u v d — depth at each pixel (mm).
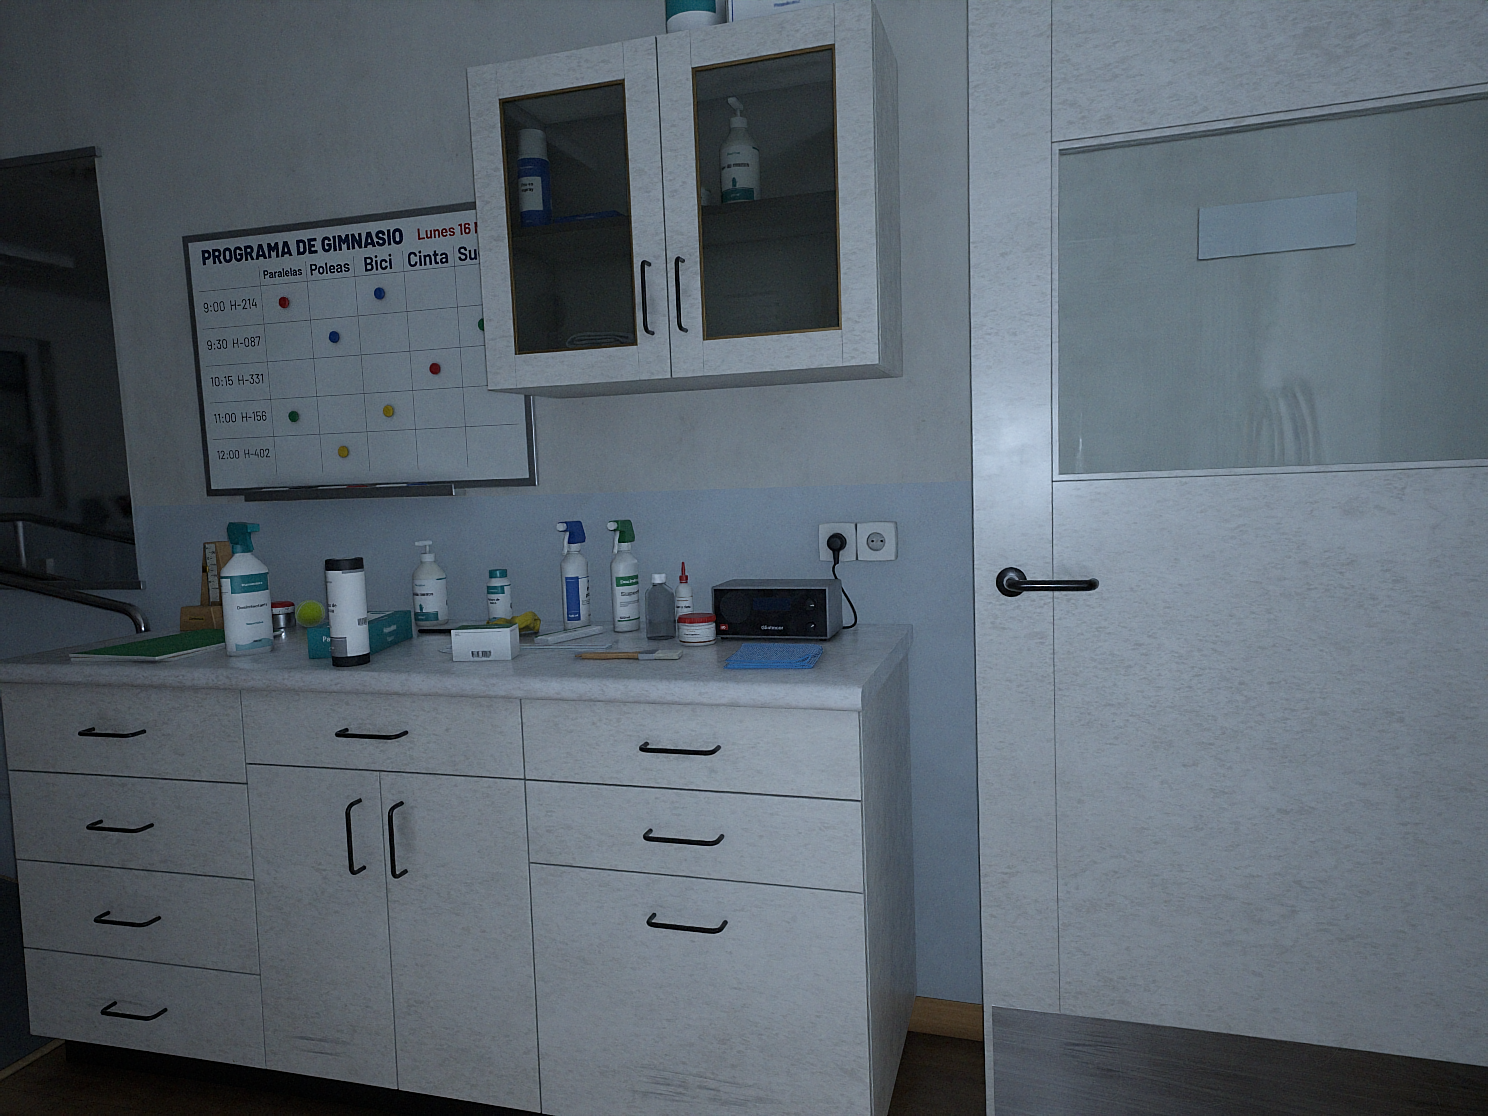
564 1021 1741
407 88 2306
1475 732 1525
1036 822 1707
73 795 2030
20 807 2075
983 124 1624
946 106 1960
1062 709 1678
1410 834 1561
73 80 2582
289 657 1953
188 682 1874
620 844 1676
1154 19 1546
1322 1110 1632
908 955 2013
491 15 2227
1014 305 1637
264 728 1875
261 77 2419
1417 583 1525
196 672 1872
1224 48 1526
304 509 2505
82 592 2670
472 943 1782
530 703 1702
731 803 1608
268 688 1824
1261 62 1515
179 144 2507
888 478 2062
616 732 1658
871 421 2061
